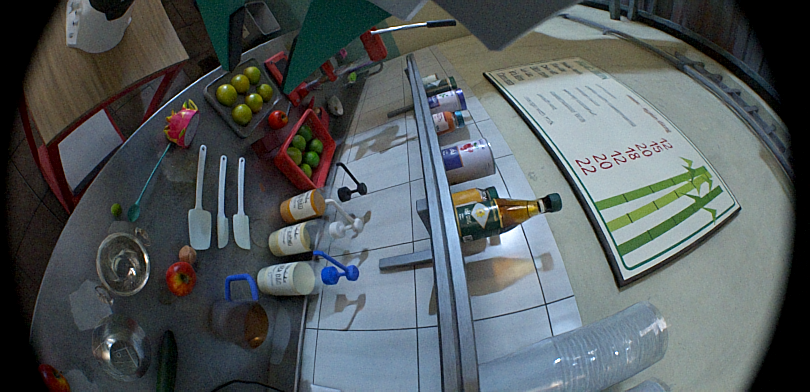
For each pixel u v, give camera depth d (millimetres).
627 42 720
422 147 381
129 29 143
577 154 455
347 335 428
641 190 320
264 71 620
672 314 170
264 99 621
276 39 720
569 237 373
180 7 684
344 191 592
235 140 509
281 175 677
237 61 71
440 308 211
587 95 562
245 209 511
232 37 55
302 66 71
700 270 161
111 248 152
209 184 413
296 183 719
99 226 144
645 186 318
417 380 324
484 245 443
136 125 586
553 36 1020
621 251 288
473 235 345
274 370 401
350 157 859
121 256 171
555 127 537
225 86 446
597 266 312
